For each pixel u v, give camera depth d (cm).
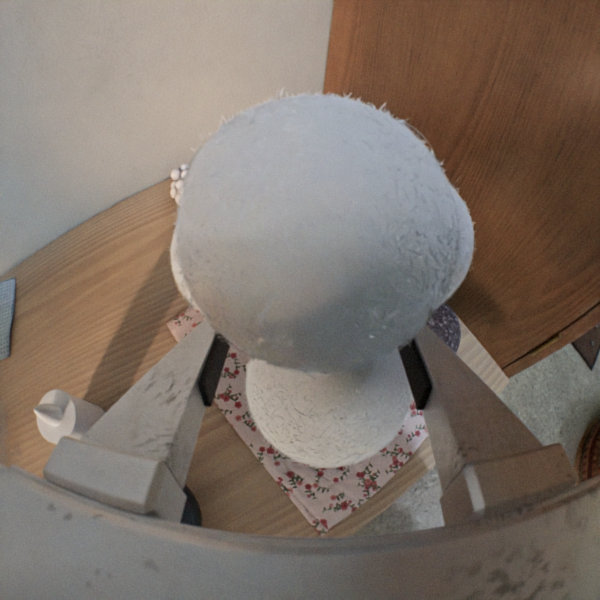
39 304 29.1
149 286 31.3
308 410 9.4
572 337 27.5
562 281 26.3
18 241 30.3
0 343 25.8
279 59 35.0
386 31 27.5
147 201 37.7
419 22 23.4
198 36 26.3
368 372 9.7
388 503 22.3
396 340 6.2
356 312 5.1
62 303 29.5
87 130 27.4
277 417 9.9
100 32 19.1
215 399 25.9
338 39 33.9
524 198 26.4
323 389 9.4
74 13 15.3
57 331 27.8
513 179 26.5
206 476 22.7
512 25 15.8
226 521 20.9
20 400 23.4
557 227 24.3
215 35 27.4
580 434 96.7
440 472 5.9
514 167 25.6
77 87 22.5
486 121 25.4
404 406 10.4
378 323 5.4
